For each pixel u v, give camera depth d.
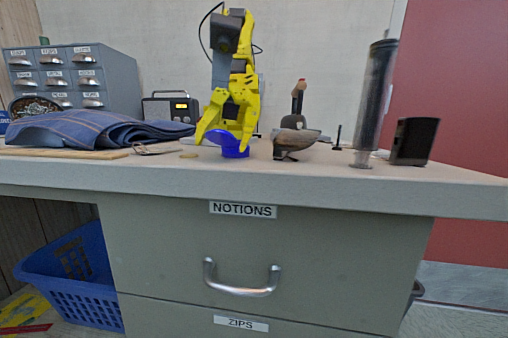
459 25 0.674
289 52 0.776
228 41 0.211
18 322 0.679
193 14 0.793
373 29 0.713
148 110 0.825
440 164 0.228
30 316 0.700
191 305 0.305
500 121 0.731
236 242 0.258
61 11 0.873
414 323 0.883
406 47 0.714
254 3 0.749
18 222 0.861
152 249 0.285
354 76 0.763
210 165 0.206
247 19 0.331
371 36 0.719
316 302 0.264
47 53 0.706
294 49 0.770
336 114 0.811
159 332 0.334
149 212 0.267
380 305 0.249
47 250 0.697
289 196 0.191
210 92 0.868
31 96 0.538
